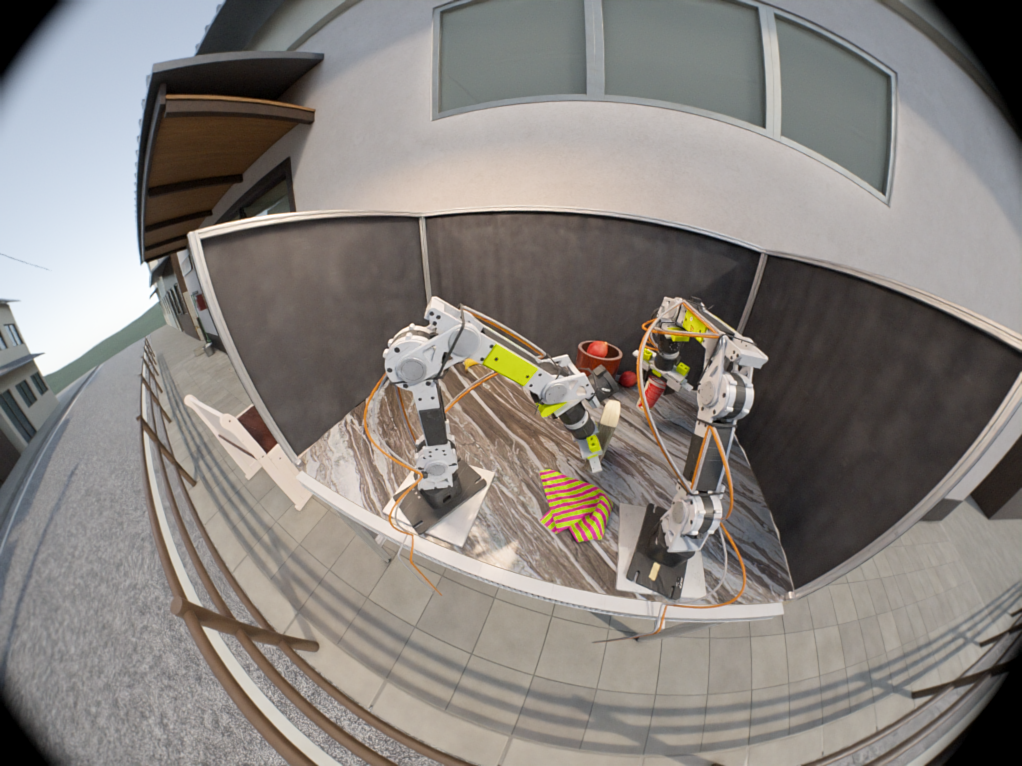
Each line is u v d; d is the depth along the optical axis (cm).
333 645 71.6
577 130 65.2
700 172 57.1
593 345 83.5
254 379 48.5
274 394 54.8
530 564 44.2
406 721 48.9
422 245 101.2
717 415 32.4
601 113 58.1
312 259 56.7
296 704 25.2
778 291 52.2
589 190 77.7
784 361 50.0
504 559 45.2
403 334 34.4
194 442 164.6
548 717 52.7
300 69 55.7
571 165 74.3
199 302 287.3
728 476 27.2
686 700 45.2
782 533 37.1
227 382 268.1
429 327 37.9
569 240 84.2
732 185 53.9
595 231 79.0
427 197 99.6
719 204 60.4
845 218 32.1
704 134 47.8
